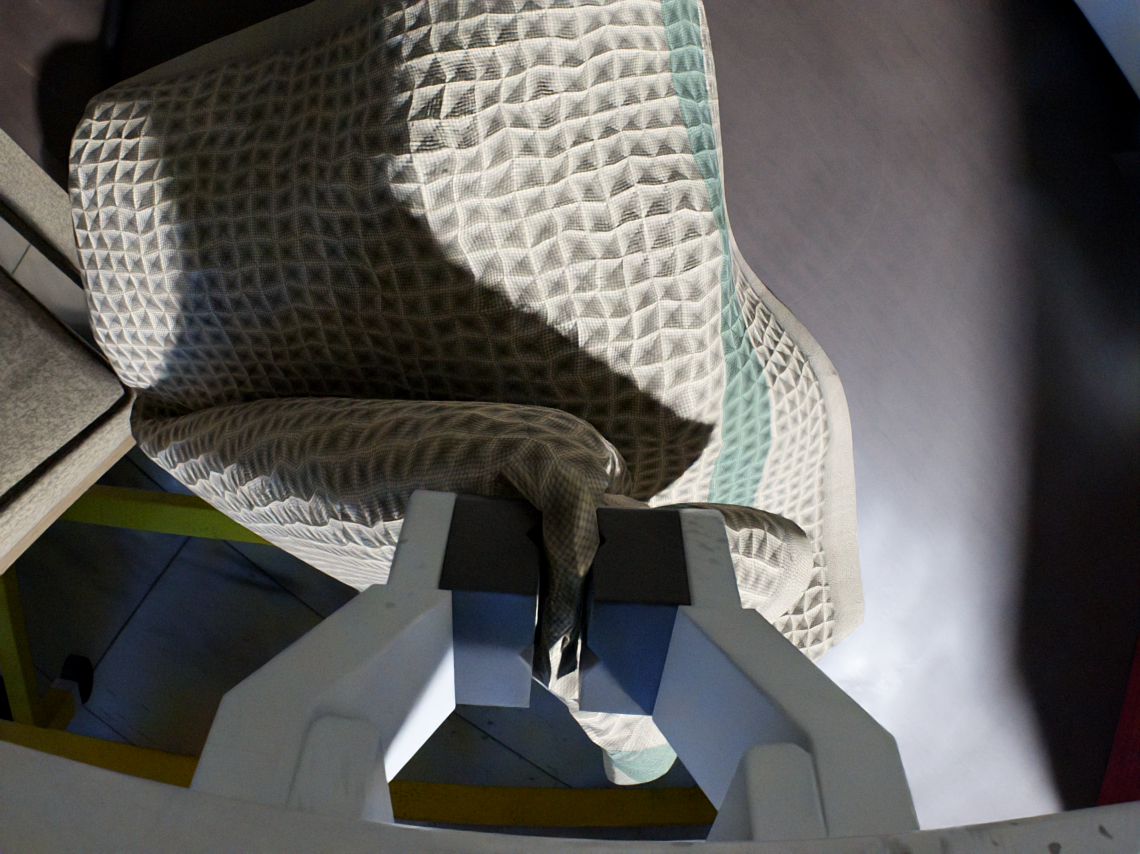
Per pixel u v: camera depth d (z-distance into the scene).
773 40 0.198
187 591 1.012
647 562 0.082
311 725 0.060
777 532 0.152
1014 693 0.267
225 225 0.159
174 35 0.180
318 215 0.152
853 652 0.251
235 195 0.158
